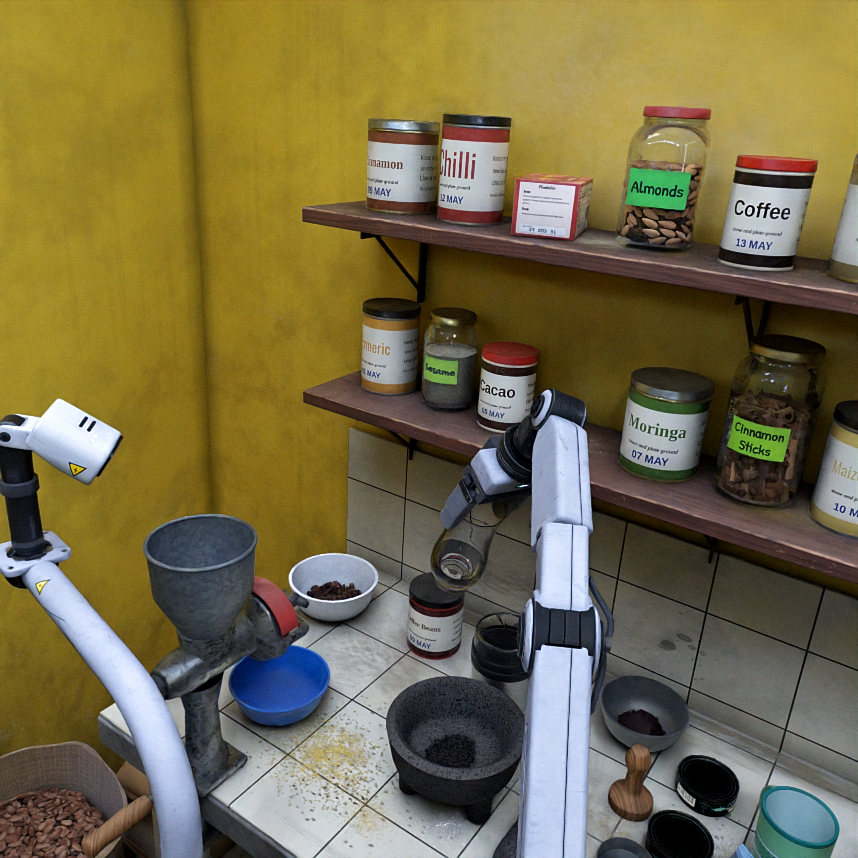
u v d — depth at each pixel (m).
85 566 1.730
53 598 0.745
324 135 1.478
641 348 1.243
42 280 1.487
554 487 0.775
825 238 1.058
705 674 1.326
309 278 1.599
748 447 1.040
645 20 1.110
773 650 1.247
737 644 1.278
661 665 1.369
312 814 1.122
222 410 1.872
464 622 1.548
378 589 1.635
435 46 1.301
